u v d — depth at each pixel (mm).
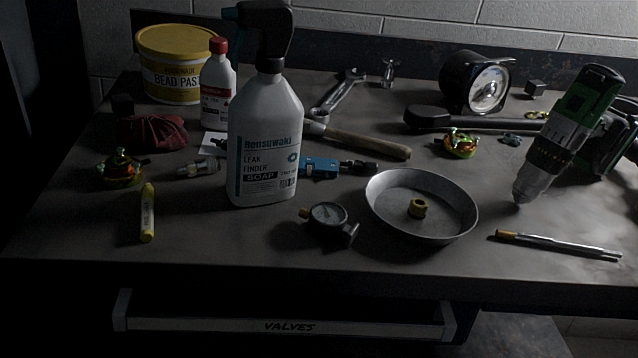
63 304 652
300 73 1071
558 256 676
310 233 644
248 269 595
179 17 1017
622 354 1701
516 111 1038
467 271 630
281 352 1280
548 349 1394
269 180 664
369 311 692
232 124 617
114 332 686
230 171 657
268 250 617
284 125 626
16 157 864
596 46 1156
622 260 685
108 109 850
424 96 1048
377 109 973
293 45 1060
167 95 877
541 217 743
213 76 784
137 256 585
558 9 1104
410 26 1105
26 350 1225
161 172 723
